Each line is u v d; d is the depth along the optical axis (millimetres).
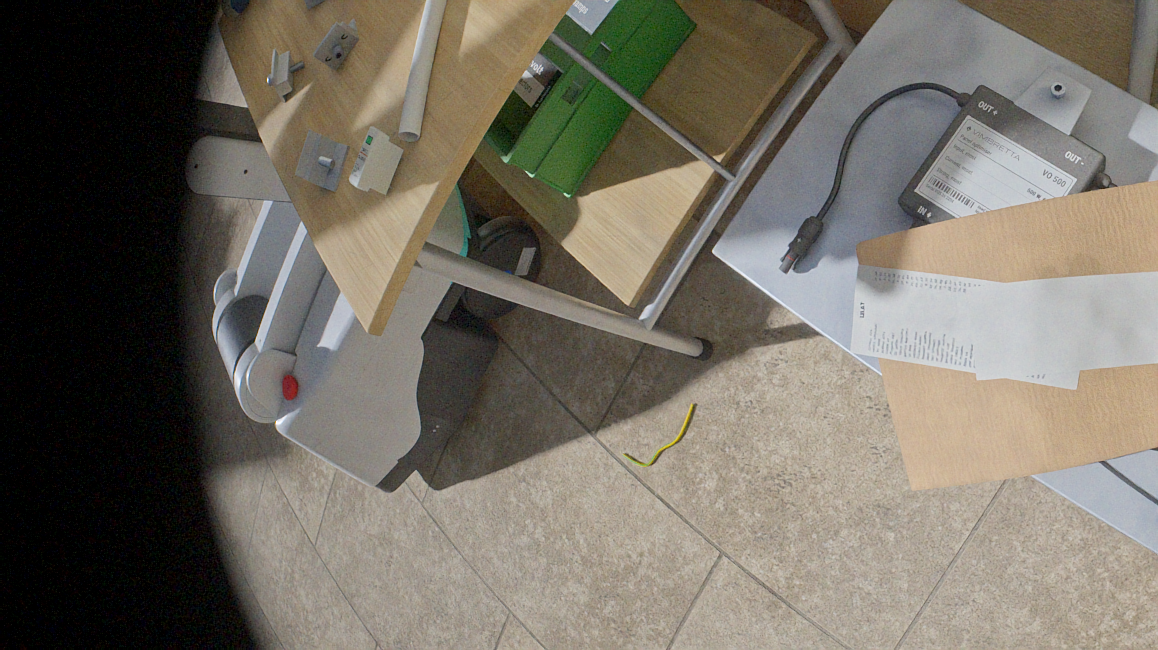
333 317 805
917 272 653
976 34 727
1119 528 636
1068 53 905
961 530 1117
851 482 1132
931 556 1109
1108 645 1080
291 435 789
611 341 1178
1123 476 644
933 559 1108
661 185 989
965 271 648
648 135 1005
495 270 655
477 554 1098
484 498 1120
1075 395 639
